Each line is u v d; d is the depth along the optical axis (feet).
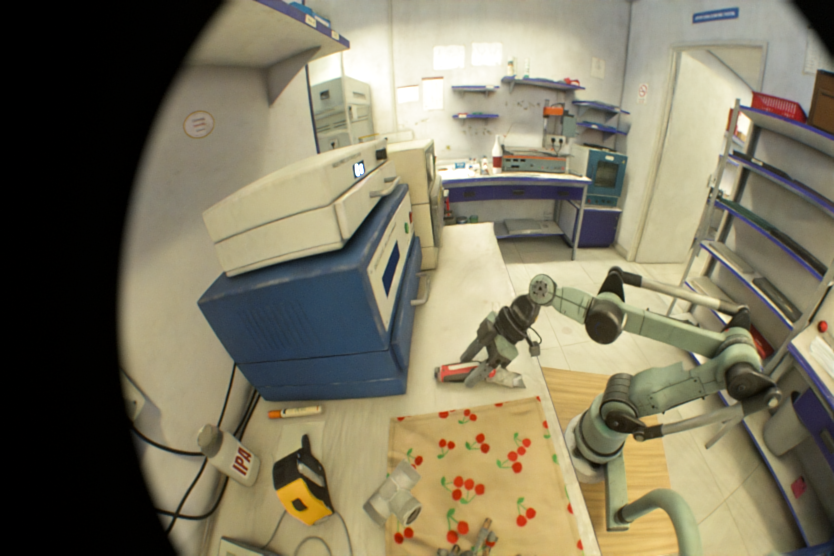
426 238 1.963
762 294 2.812
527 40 5.271
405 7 3.981
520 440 1.106
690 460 3.212
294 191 0.620
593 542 0.763
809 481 1.841
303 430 0.991
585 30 5.180
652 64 4.879
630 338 5.397
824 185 1.669
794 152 2.086
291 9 0.500
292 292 0.736
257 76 0.839
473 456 1.036
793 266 2.612
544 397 1.290
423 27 4.493
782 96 1.903
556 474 0.986
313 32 0.786
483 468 0.996
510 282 2.069
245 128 0.890
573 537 0.783
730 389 0.685
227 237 0.586
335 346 0.936
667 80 4.593
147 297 0.332
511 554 0.739
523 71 5.858
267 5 0.345
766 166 2.307
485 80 5.851
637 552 1.100
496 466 1.005
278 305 0.743
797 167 2.117
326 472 0.871
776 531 1.836
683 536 0.507
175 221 0.477
